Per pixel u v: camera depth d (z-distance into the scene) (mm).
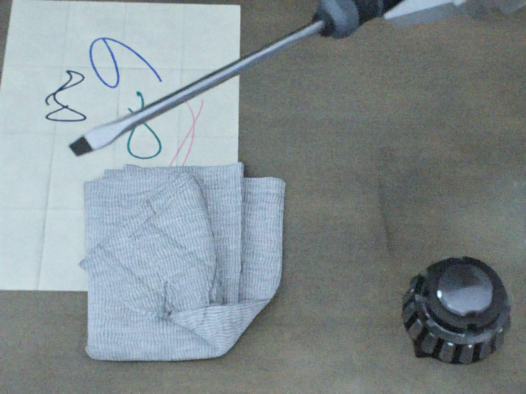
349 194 986
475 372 910
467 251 963
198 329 893
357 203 982
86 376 896
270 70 1048
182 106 1024
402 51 1064
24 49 1048
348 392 898
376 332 924
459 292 831
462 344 834
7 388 888
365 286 944
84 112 1017
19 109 1015
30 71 1036
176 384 895
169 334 903
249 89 1036
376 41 1069
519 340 925
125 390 891
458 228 974
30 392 887
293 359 909
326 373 905
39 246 949
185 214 946
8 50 1047
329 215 975
